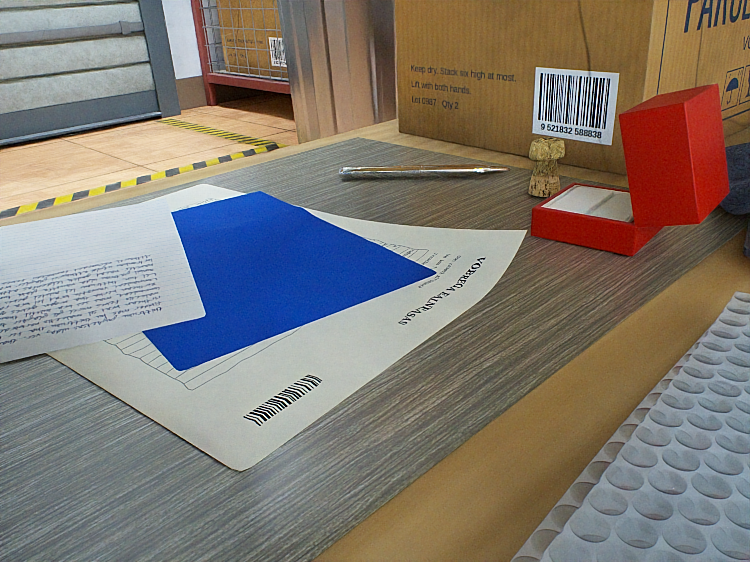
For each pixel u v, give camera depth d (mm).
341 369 277
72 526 206
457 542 193
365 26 1045
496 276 342
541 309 317
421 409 250
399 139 651
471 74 583
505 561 186
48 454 238
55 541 200
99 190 1244
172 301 340
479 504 206
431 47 608
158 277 370
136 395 267
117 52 1752
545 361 276
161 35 1806
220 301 338
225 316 324
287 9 1125
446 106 617
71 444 242
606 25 478
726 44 537
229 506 210
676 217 342
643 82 471
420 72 628
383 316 318
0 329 324
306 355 289
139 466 229
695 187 332
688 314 307
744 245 364
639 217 354
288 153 622
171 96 1873
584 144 521
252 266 378
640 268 353
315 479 219
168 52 1833
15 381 283
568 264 362
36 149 1588
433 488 213
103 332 316
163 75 1840
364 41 1057
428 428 240
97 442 242
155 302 340
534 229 397
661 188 342
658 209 347
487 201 465
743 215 416
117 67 1773
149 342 306
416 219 439
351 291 343
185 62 1945
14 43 1587
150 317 326
